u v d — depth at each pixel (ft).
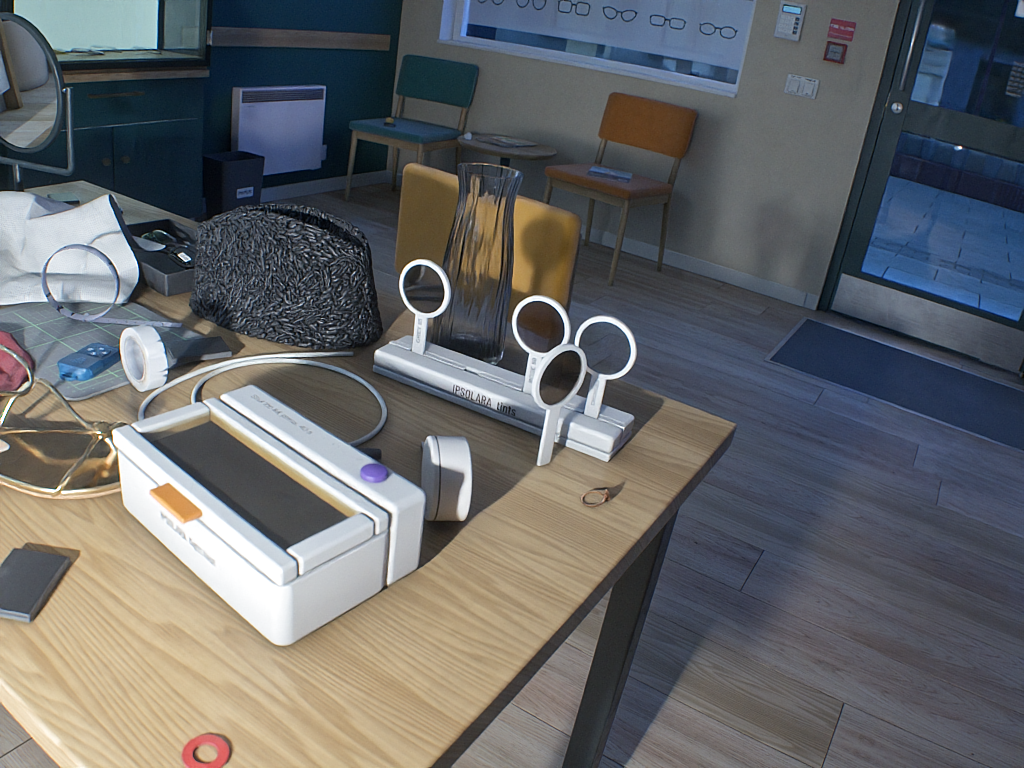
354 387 2.516
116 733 1.238
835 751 4.427
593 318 2.282
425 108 15.356
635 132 12.730
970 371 10.974
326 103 14.210
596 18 13.476
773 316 11.857
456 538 1.886
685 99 12.589
